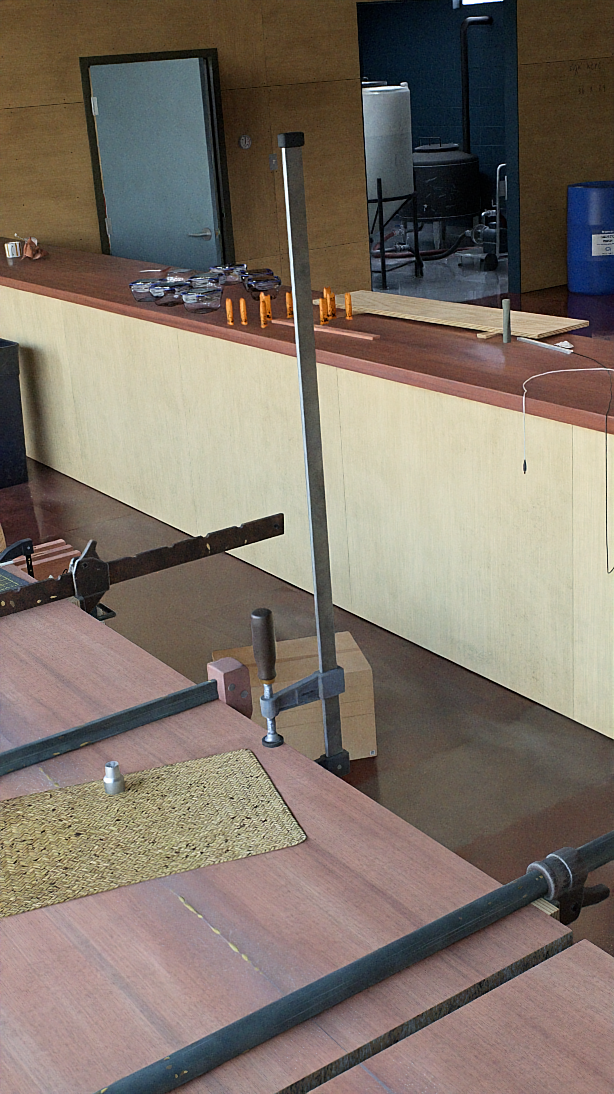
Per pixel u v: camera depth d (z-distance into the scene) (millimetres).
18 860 1874
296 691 2142
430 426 4624
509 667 4596
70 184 9216
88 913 1748
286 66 9939
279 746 2136
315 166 10293
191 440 6111
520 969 1607
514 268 11786
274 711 2117
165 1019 1544
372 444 4937
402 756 4247
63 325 6969
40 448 7665
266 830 1902
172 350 6045
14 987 1617
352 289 10774
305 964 1620
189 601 5589
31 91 8904
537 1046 1462
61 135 9094
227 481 5926
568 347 4605
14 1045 1520
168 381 6153
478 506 4516
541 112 11436
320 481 2069
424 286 12513
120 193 9268
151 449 6477
